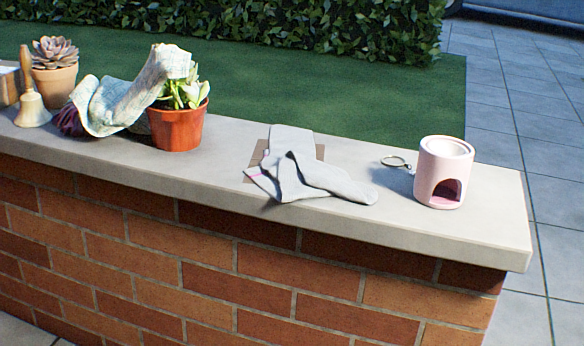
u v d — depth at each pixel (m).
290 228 0.837
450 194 0.816
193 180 0.824
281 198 0.782
